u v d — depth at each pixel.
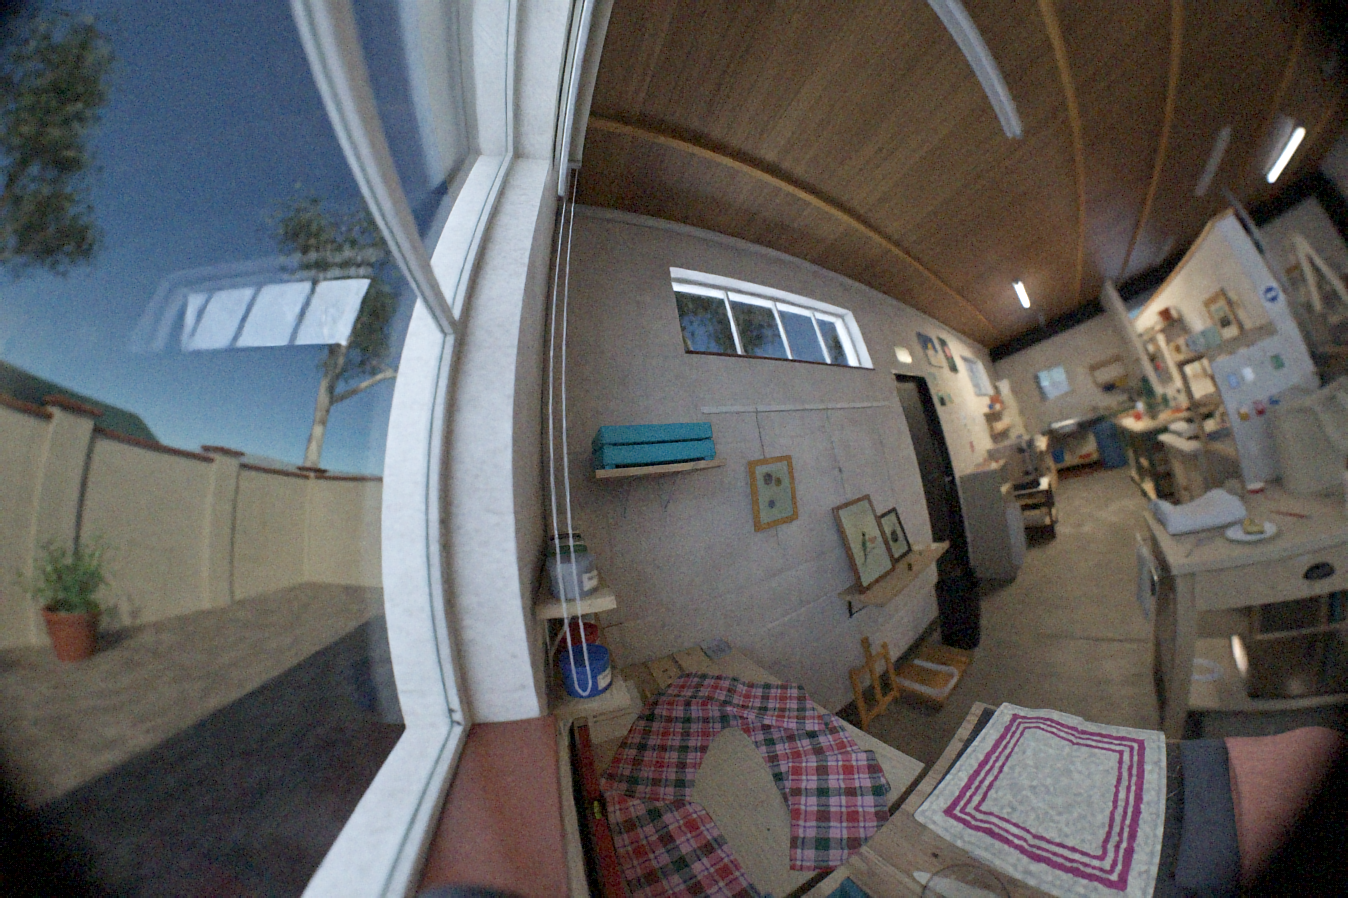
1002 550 1.440
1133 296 1.573
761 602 0.975
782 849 0.143
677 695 0.555
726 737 0.399
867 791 0.190
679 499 1.024
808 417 1.392
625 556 0.887
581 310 1.157
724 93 0.849
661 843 0.177
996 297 2.367
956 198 1.226
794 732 0.371
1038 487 1.676
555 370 1.028
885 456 1.549
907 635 1.157
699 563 0.959
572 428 0.978
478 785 0.123
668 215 1.472
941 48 0.500
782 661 0.904
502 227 0.465
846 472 1.370
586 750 0.350
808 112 0.904
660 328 1.258
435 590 0.242
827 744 0.316
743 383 1.310
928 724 0.635
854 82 0.742
